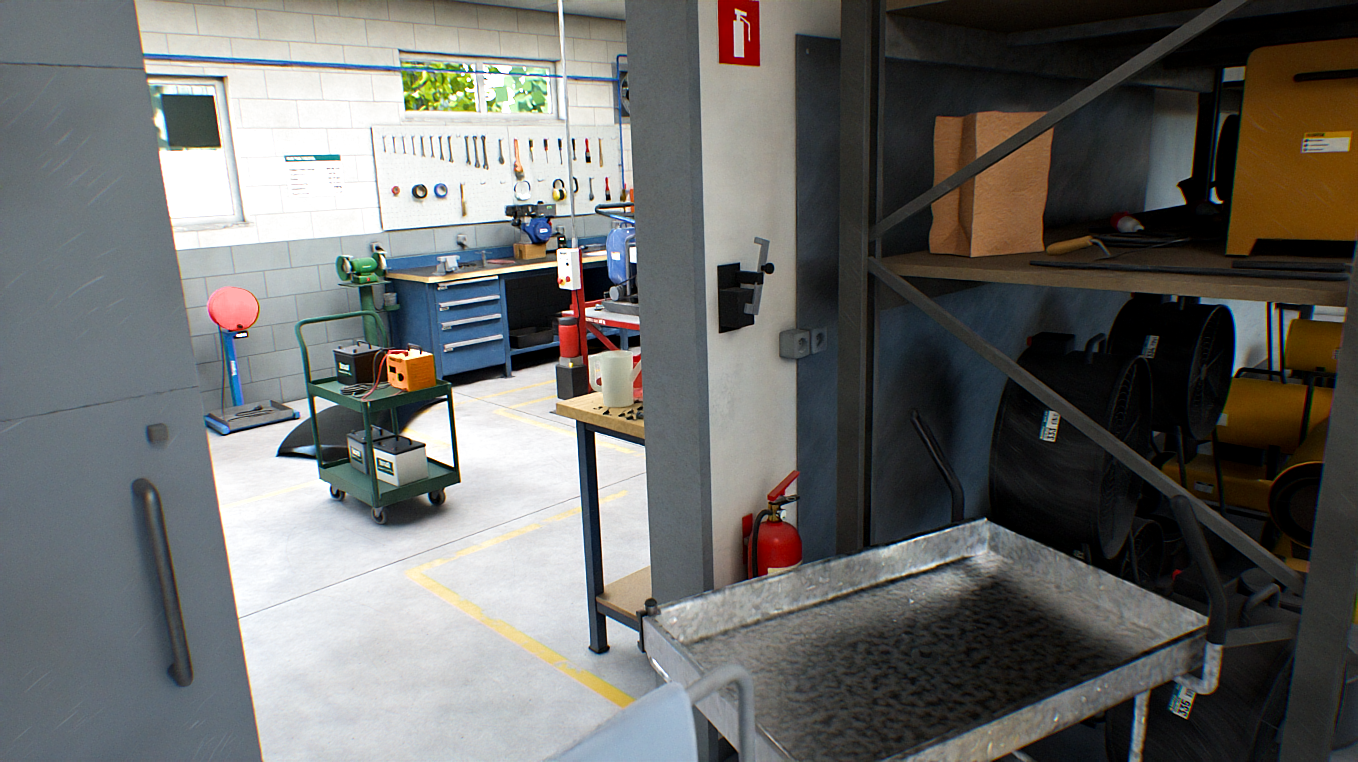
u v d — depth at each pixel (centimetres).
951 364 308.6
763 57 218.3
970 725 136.4
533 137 783.7
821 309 249.3
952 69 280.6
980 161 191.7
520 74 760.5
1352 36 287.3
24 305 115.0
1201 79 380.6
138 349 125.1
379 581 366.9
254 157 623.9
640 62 210.8
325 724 272.2
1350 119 187.6
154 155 123.0
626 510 433.3
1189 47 279.3
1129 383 265.8
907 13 211.3
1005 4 203.2
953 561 210.9
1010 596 193.9
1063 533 252.2
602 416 272.5
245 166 620.6
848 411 225.9
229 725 142.0
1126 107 389.1
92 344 121.0
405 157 701.5
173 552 132.3
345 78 661.1
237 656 141.3
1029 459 248.2
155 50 571.7
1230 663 193.6
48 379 118.0
